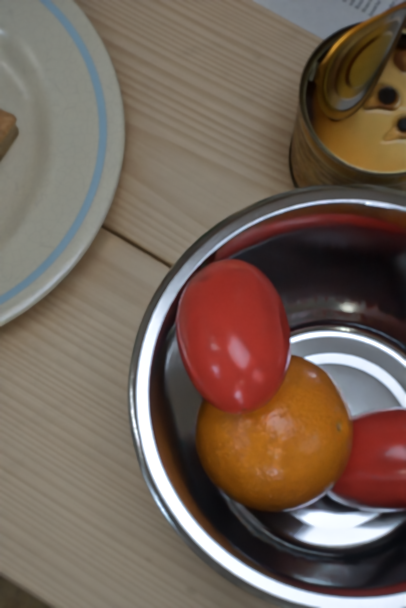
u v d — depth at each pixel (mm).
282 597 659
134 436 680
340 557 756
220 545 665
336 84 741
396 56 765
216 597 755
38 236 788
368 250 739
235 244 711
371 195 714
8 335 793
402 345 789
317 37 846
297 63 841
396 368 789
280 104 833
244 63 840
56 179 798
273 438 682
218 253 708
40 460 774
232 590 756
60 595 754
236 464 690
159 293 699
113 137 802
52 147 806
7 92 826
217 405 667
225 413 693
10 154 816
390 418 734
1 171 813
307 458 686
